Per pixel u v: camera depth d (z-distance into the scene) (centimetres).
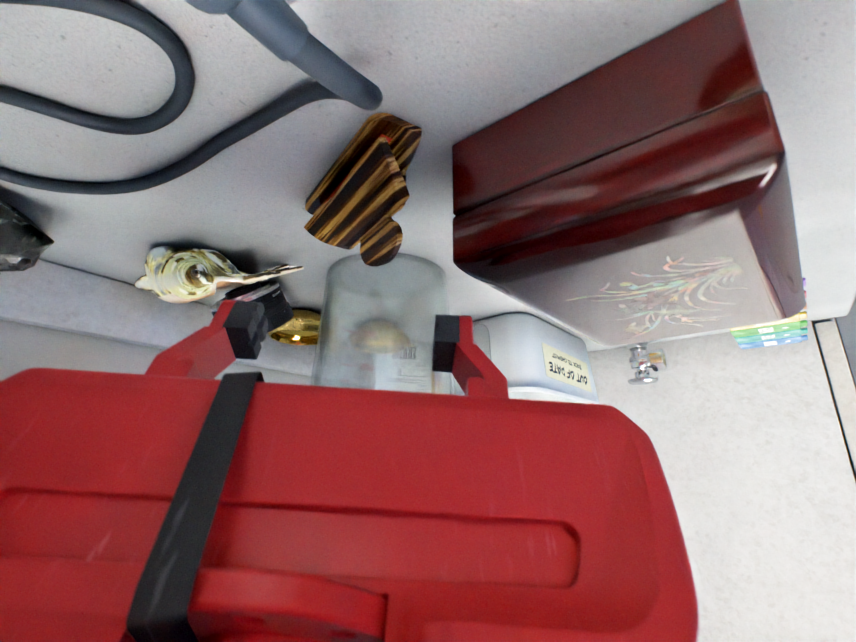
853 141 22.8
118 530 11.0
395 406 13.7
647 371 56.1
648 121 16.5
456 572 10.7
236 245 33.8
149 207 28.8
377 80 19.2
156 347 42.4
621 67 17.8
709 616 50.3
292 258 35.9
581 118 18.4
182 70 17.9
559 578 10.7
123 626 9.4
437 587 10.2
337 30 17.0
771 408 51.6
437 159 24.2
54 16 16.5
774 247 17.8
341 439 12.8
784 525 48.5
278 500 11.5
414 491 11.8
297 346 54.2
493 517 11.5
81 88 19.7
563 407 14.1
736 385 54.1
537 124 19.8
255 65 18.5
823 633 44.8
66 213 29.5
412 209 28.9
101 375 14.0
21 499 11.4
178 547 9.4
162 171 24.6
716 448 53.8
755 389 52.9
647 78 17.0
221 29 17.0
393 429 13.1
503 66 18.5
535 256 18.9
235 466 12.1
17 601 9.6
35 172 25.3
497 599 10.0
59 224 30.8
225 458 11.4
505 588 10.3
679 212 15.6
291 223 30.7
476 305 46.4
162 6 16.1
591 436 13.3
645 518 11.2
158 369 15.2
